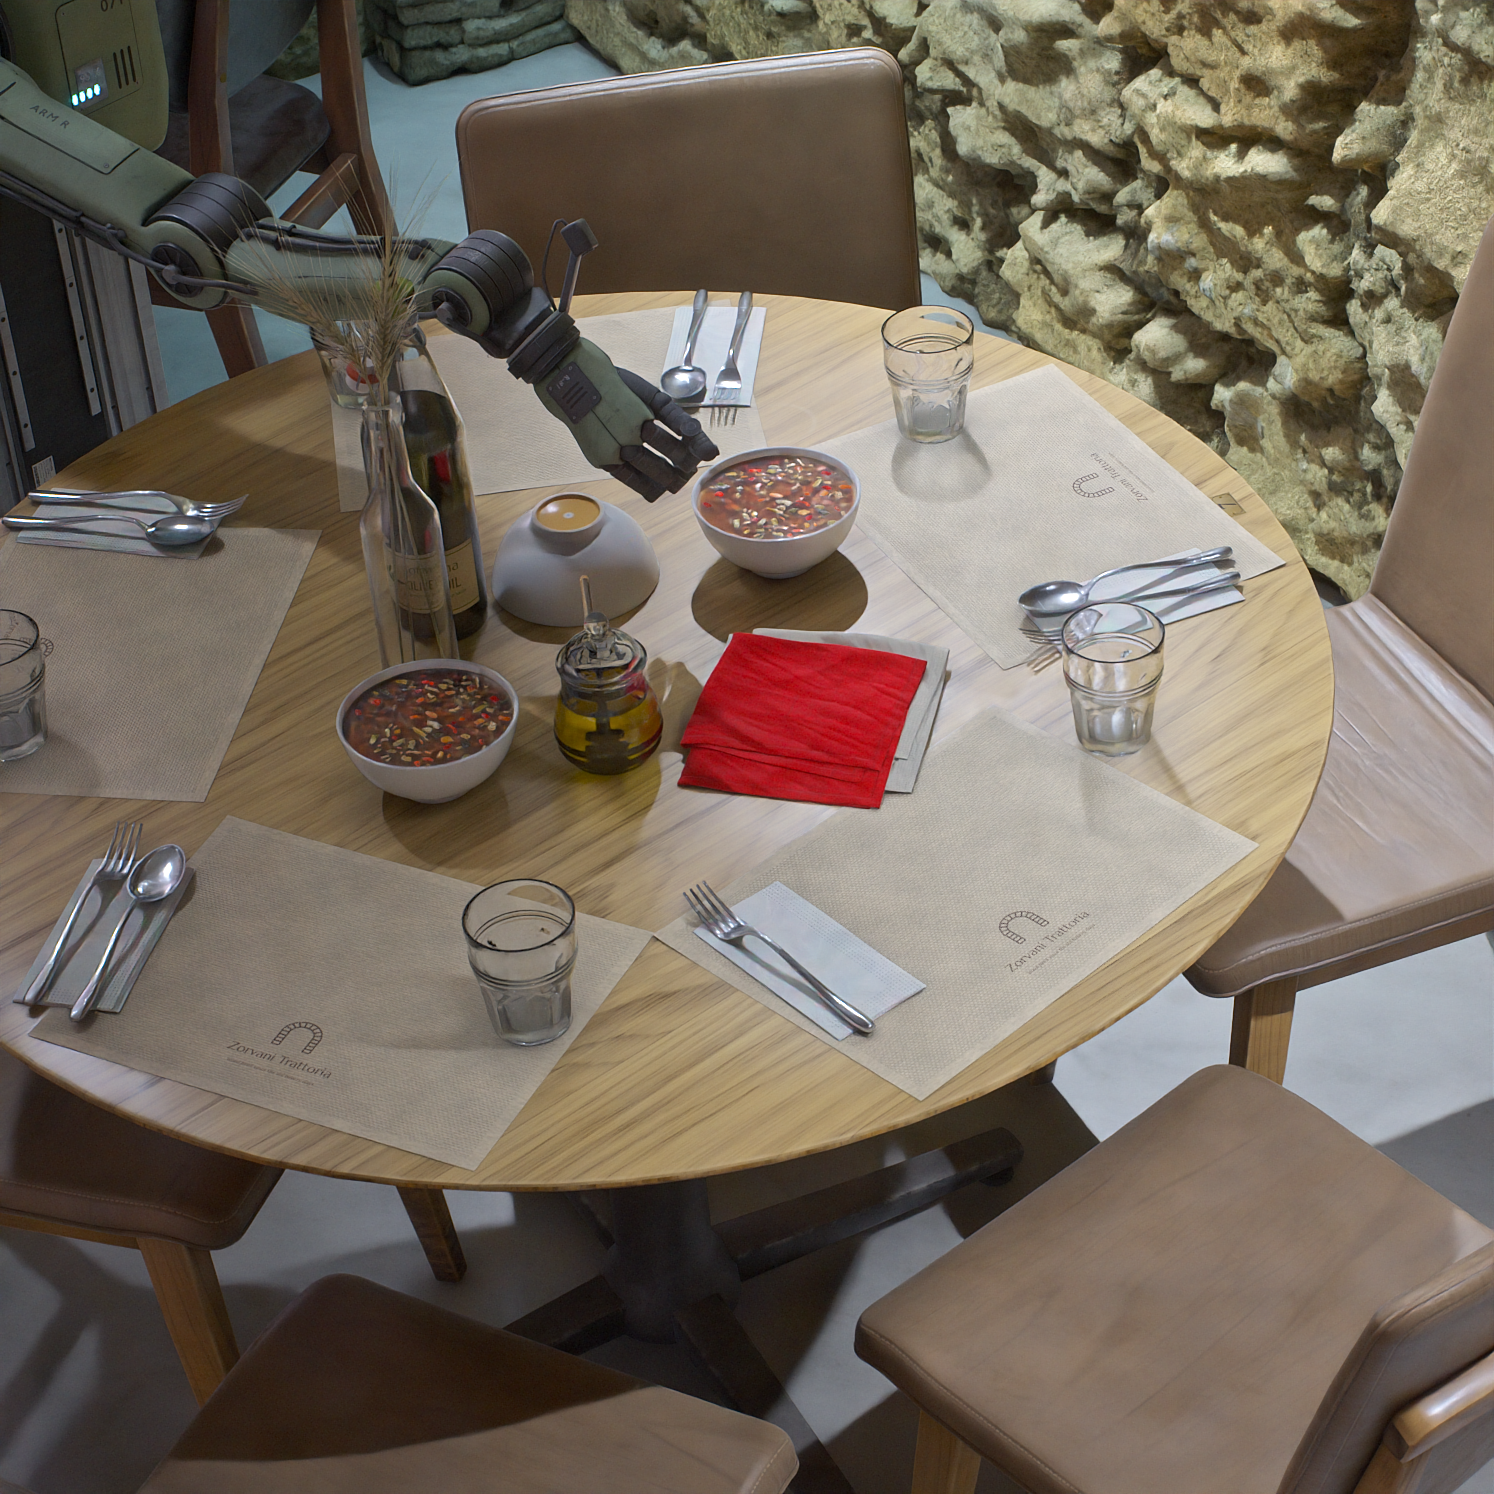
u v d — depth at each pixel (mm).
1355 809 3360
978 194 4807
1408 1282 2905
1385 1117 3700
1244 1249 2933
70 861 2881
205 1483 2772
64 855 2887
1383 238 3897
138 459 3318
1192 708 2990
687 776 2933
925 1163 3599
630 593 3111
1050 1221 2953
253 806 2928
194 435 3346
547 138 3638
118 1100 2669
